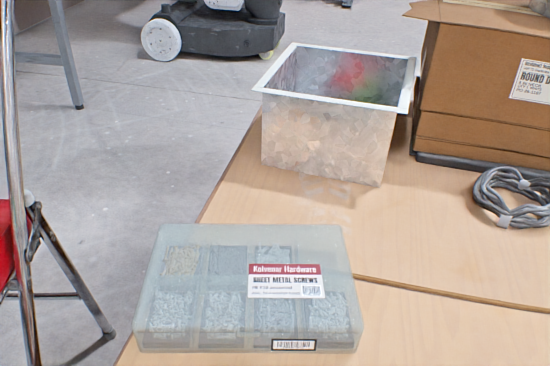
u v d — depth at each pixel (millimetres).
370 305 666
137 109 1833
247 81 2091
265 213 835
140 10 3017
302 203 862
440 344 614
